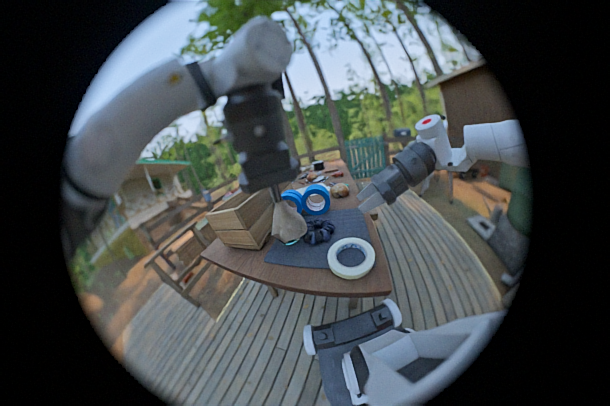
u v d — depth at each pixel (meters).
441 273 0.424
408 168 0.166
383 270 0.196
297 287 0.233
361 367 0.073
